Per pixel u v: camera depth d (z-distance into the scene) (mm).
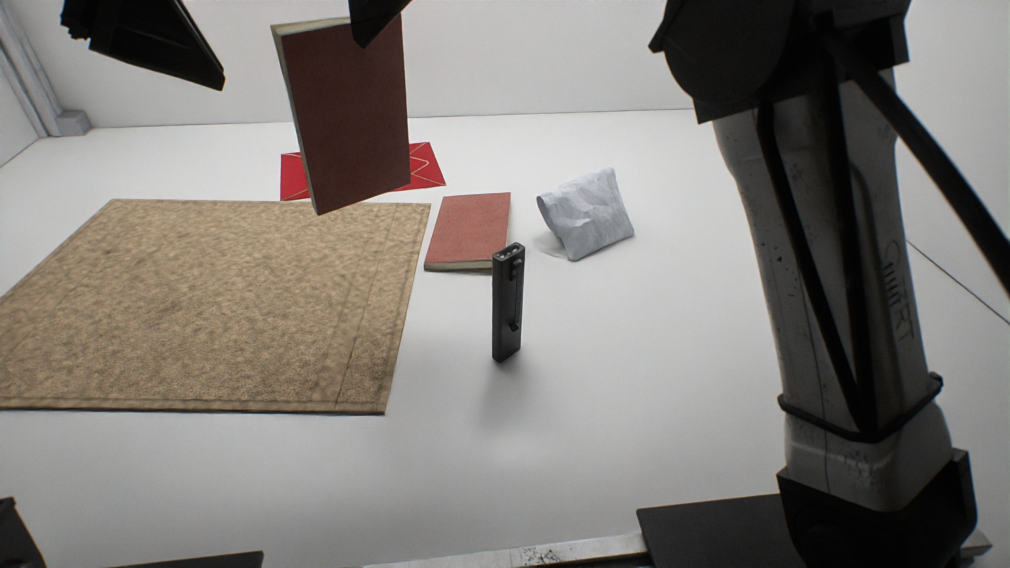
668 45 249
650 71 1130
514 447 511
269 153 989
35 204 839
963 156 701
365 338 615
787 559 388
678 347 617
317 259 731
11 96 966
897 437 249
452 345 615
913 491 255
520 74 1101
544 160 983
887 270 240
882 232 237
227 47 1005
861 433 245
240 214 817
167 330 621
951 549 268
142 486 475
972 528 280
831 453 269
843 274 218
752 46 216
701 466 498
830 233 237
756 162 250
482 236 754
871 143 232
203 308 651
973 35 678
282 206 837
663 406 551
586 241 742
